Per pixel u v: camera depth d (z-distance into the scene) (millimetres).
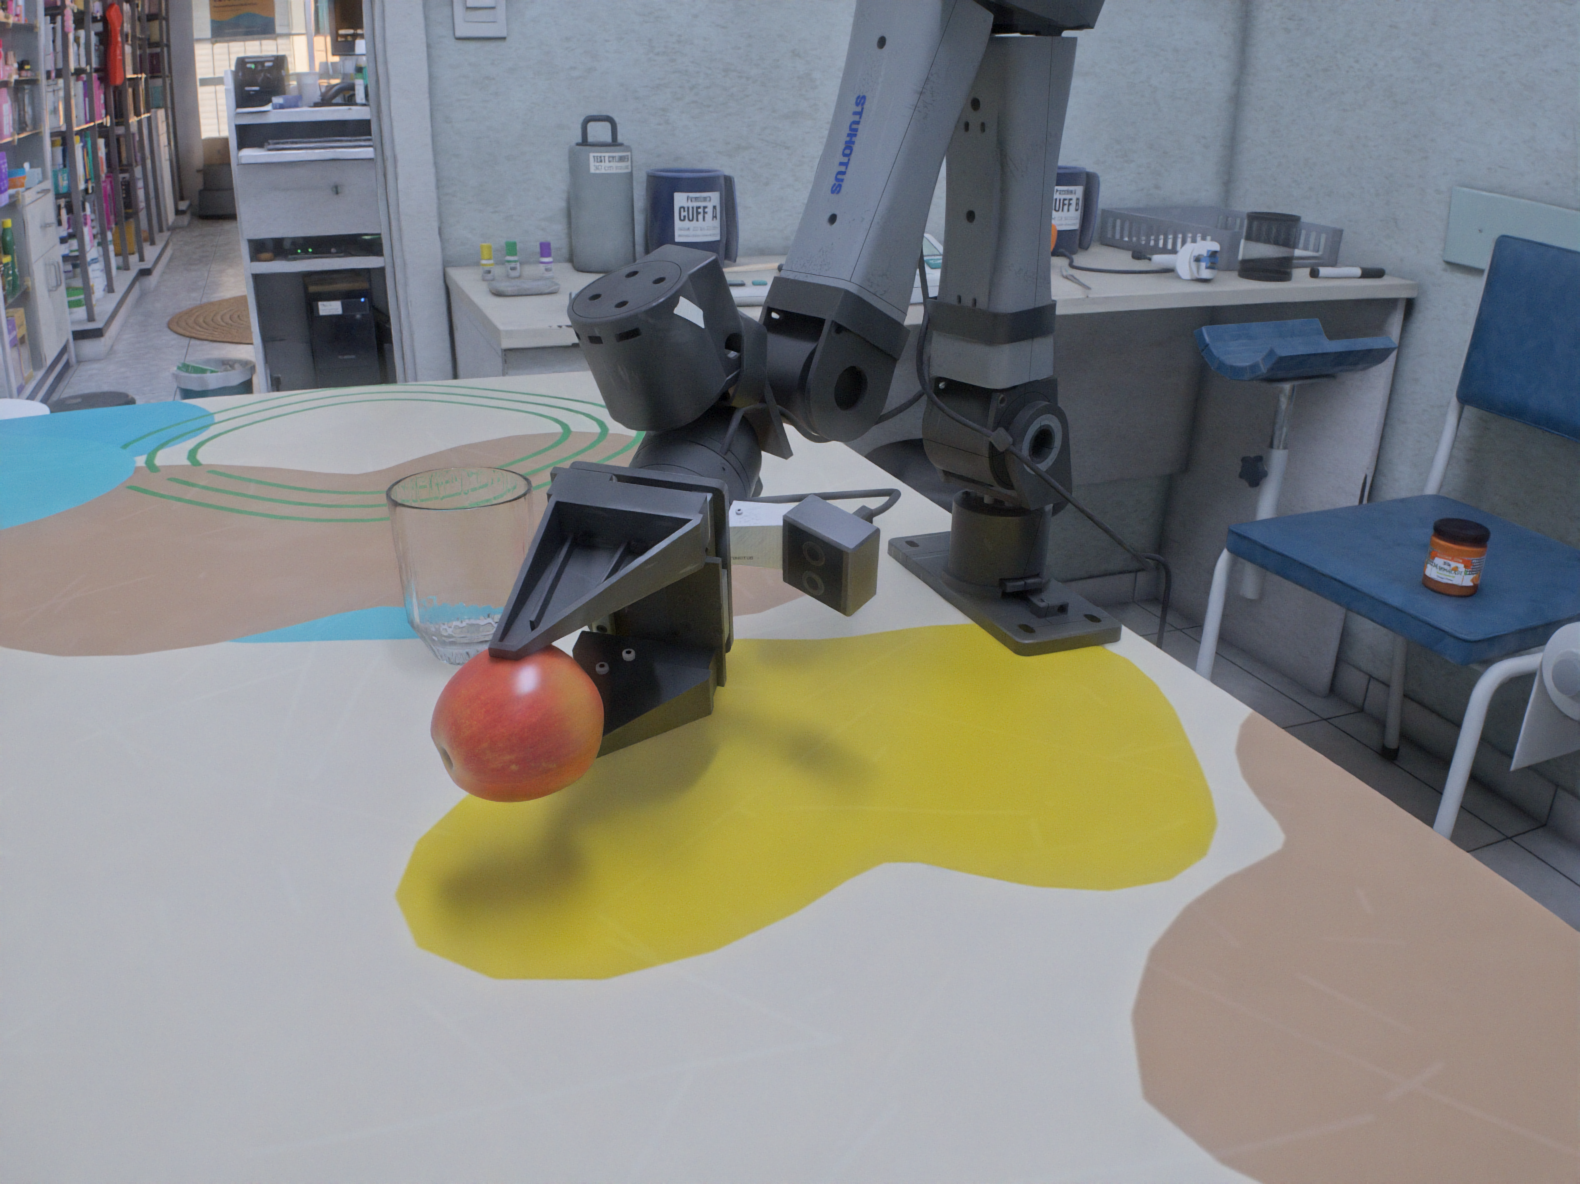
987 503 792
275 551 879
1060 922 507
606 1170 389
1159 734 654
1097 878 535
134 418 1208
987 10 620
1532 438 1822
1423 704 2095
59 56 4476
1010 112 664
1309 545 1599
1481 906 517
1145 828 572
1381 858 551
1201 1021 455
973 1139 403
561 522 519
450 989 465
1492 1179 378
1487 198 1809
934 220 2170
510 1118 408
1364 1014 457
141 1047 430
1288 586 2308
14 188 4071
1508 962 482
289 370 3896
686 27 1897
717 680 591
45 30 4341
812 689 694
